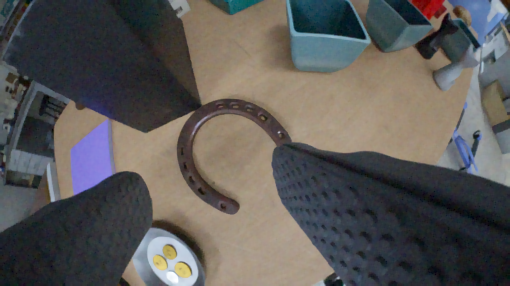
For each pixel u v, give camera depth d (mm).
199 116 228
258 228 194
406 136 188
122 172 51
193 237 201
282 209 195
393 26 159
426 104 191
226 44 263
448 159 844
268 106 227
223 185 212
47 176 260
